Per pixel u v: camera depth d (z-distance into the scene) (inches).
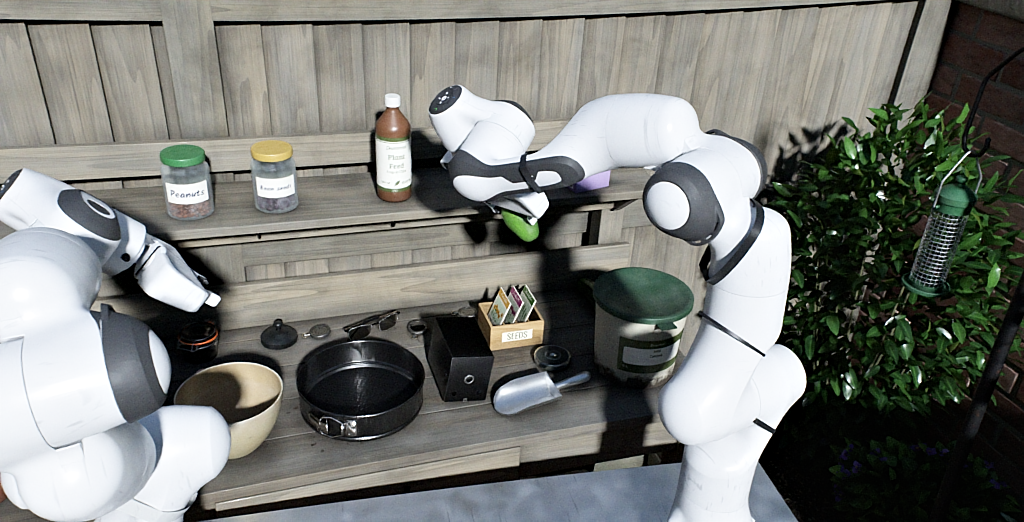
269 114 75.21
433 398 71.71
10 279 34.84
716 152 49.22
